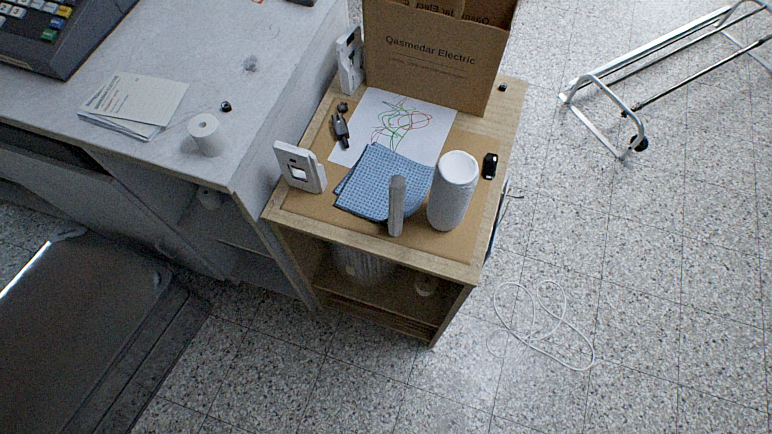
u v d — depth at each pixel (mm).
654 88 2029
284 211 797
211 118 668
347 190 809
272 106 754
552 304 1552
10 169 1023
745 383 1449
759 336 1521
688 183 1798
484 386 1423
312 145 865
